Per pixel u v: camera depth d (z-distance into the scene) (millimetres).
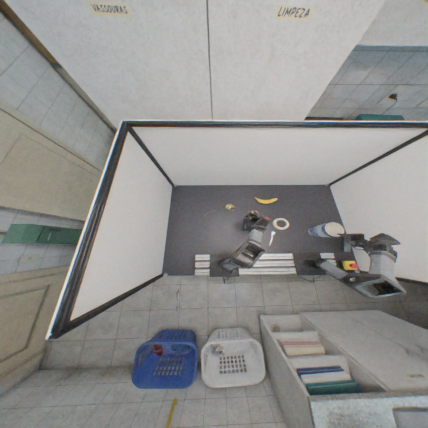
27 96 1200
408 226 669
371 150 722
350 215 960
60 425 831
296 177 1008
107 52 418
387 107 983
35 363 1195
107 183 429
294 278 1511
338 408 555
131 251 574
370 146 692
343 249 727
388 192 745
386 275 463
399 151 698
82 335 1303
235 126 547
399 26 452
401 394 579
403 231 688
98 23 363
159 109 596
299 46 414
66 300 314
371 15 360
